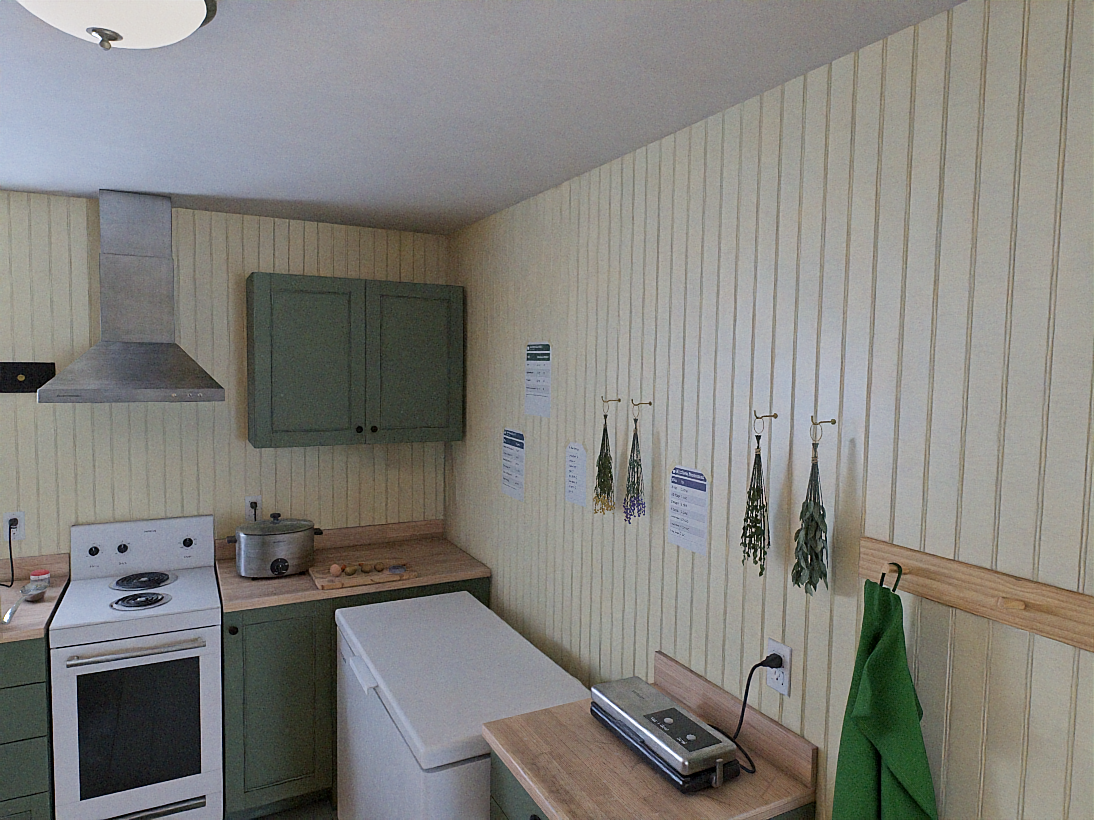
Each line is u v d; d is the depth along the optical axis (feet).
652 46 4.576
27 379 9.105
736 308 5.616
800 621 5.077
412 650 7.609
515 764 5.185
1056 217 3.563
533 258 8.782
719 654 5.849
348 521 11.170
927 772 4.019
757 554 5.445
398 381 10.315
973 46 3.916
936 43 4.106
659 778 5.030
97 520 9.598
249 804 8.798
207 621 8.421
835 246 4.757
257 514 10.521
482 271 10.252
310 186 8.450
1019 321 3.725
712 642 5.924
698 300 6.015
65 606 8.322
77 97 5.653
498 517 9.878
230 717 8.628
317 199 9.134
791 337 5.110
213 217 10.007
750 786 4.953
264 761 8.872
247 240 10.230
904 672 4.074
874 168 4.482
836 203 4.744
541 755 5.300
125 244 8.893
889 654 4.105
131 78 5.247
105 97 5.643
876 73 4.459
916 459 4.258
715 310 5.827
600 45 4.574
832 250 4.779
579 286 7.789
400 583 9.429
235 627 8.508
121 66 5.032
